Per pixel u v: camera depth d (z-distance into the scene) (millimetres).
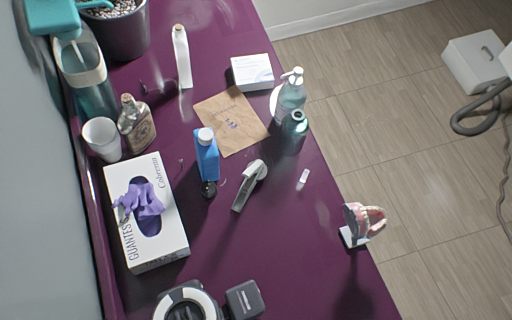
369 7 2546
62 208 742
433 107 2335
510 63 1949
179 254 927
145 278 935
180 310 765
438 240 1996
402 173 2142
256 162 997
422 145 2223
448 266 1944
